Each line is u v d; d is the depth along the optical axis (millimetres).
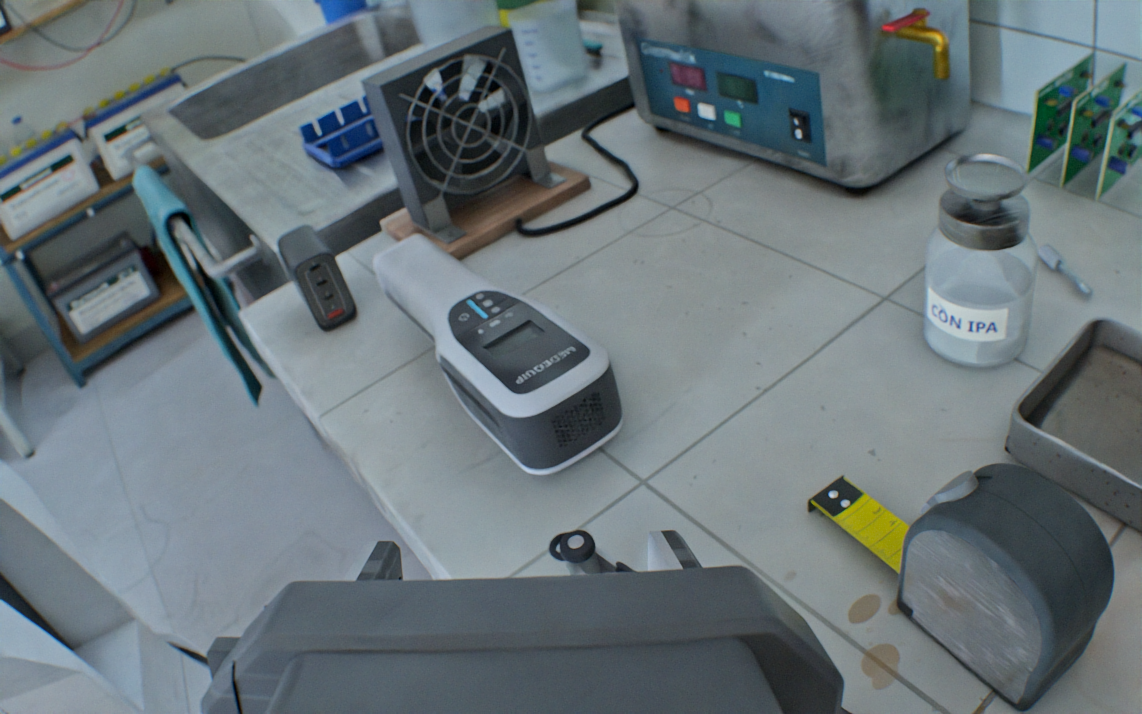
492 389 424
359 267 682
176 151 1058
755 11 552
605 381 424
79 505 1870
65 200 2104
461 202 669
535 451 423
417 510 448
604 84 832
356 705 121
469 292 491
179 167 1117
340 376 565
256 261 919
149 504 1808
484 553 413
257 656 136
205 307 992
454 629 140
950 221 391
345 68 1471
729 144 660
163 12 2394
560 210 675
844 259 533
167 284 2481
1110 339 393
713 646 136
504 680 128
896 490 380
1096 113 513
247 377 1084
